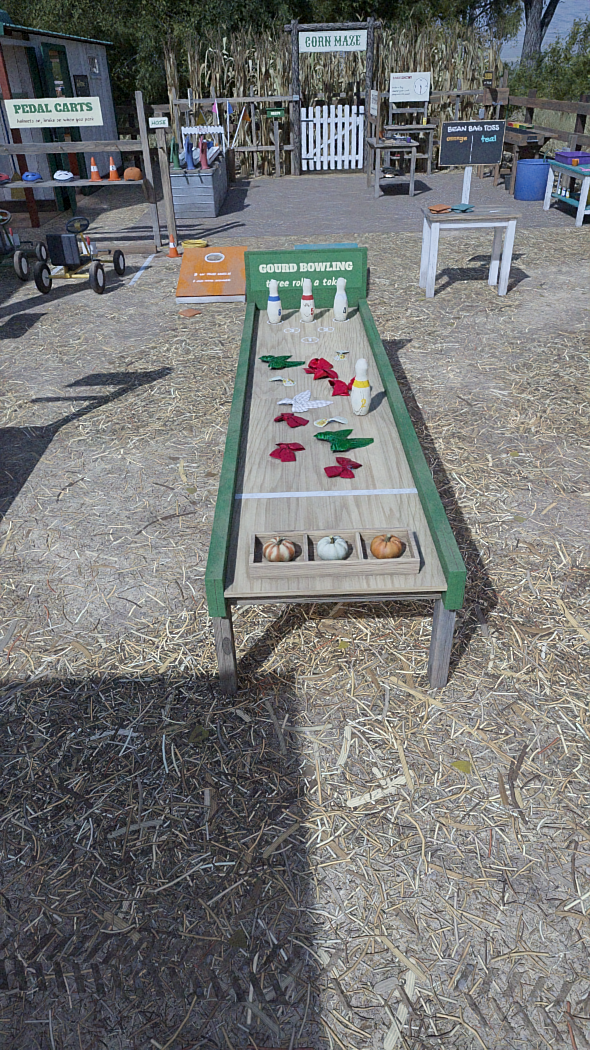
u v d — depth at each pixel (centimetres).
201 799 186.9
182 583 266.9
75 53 1118.9
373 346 341.0
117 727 208.4
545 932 155.8
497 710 210.0
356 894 164.2
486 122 551.4
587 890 163.5
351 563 190.9
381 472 242.9
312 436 268.5
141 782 191.9
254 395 304.5
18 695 220.4
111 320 561.2
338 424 277.0
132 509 313.8
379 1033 140.3
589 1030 139.8
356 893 164.4
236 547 206.7
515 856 171.0
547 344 484.7
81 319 565.8
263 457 254.9
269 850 174.1
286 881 167.3
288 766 195.0
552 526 293.0
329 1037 140.0
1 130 977.1
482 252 731.9
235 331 528.3
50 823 182.0
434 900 162.5
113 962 153.0
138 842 176.8
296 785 189.7
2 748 203.0
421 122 1297.3
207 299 593.0
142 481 335.4
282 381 317.4
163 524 302.5
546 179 983.9
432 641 212.8
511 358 463.3
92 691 221.0
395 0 2400.5
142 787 190.5
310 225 886.3
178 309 582.6
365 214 943.7
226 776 192.8
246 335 359.3
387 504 224.9
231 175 1257.7
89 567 277.3
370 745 200.3
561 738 200.6
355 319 394.0
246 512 223.1
